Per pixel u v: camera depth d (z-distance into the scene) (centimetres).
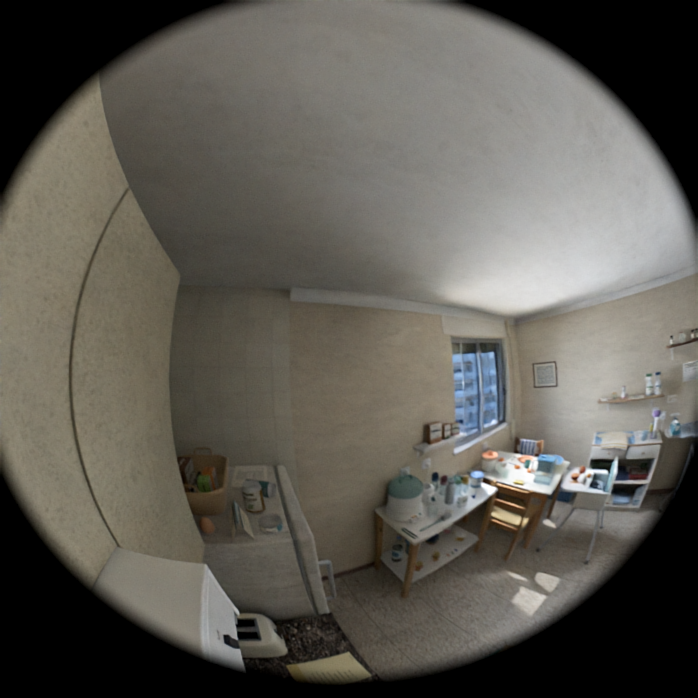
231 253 79.4
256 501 47.1
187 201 45.2
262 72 14.4
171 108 15.1
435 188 48.9
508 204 49.1
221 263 86.3
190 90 13.0
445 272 106.8
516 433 204.5
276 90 19.5
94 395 11.8
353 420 126.7
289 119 27.4
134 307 21.0
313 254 87.7
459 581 63.9
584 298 132.0
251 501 46.4
